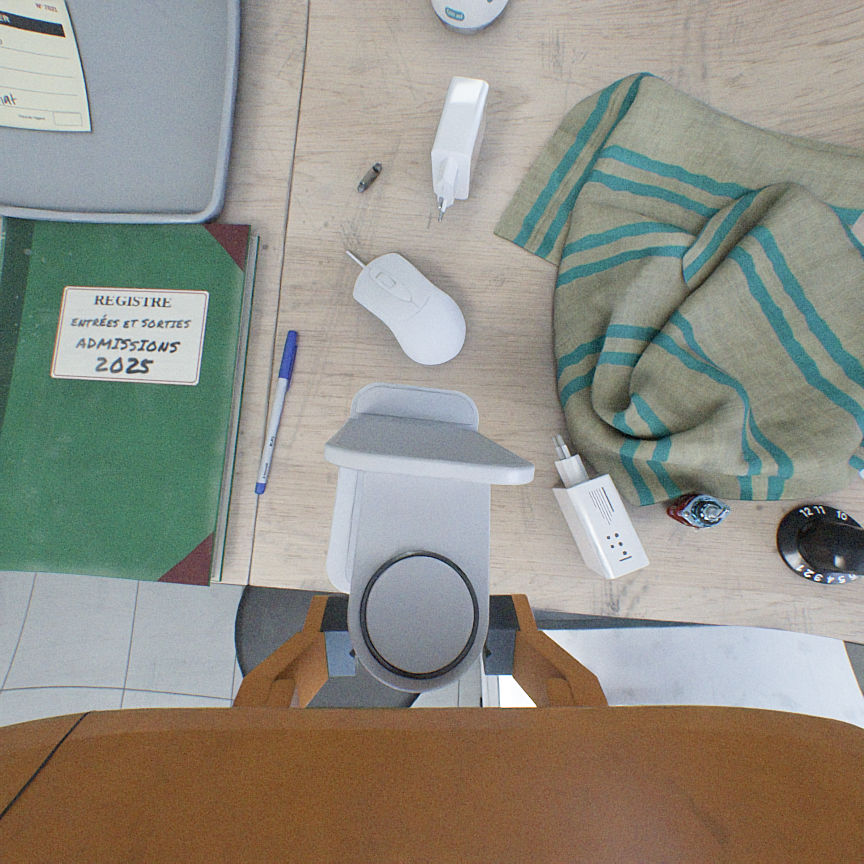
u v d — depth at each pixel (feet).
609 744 0.316
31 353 1.362
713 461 1.133
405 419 0.786
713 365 1.228
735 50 1.412
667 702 1.778
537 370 1.338
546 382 1.332
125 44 1.530
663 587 1.248
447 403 0.788
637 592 1.251
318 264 1.417
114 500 1.294
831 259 1.246
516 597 0.490
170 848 0.271
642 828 0.276
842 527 1.143
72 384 1.342
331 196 1.440
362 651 0.421
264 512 1.337
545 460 1.306
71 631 4.360
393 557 0.444
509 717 0.336
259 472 1.328
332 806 0.282
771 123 1.380
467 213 1.406
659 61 1.425
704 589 1.242
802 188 1.234
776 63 1.399
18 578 4.449
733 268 1.227
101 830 0.282
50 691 4.308
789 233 1.221
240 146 1.480
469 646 0.425
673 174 1.340
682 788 0.295
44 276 1.388
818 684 1.759
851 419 1.160
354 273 1.406
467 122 1.227
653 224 1.236
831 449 1.137
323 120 1.472
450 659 0.419
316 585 1.304
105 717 0.338
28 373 1.355
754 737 0.325
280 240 1.433
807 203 1.220
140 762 0.308
